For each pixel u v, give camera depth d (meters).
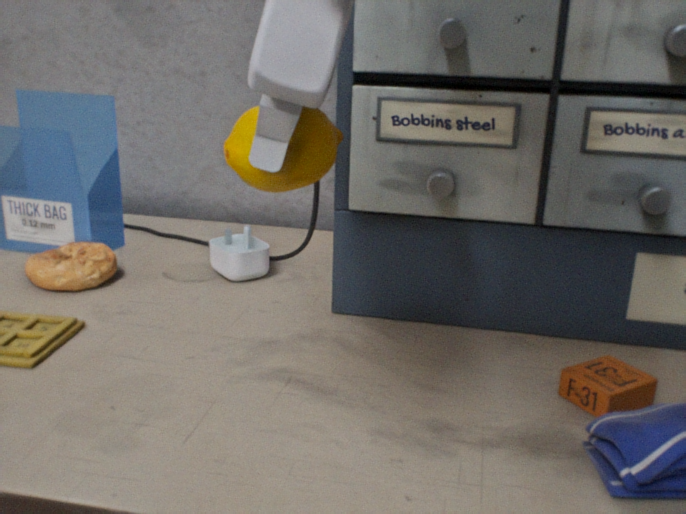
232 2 0.879
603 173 0.573
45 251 0.742
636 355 0.603
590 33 0.544
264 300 0.697
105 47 0.930
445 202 0.607
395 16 0.569
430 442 0.470
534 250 0.612
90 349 0.586
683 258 0.589
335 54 0.306
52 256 0.733
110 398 0.513
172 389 0.527
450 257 0.629
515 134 0.576
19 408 0.497
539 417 0.504
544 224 0.596
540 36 0.552
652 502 0.418
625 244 0.595
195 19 0.895
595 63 0.550
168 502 0.406
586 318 0.621
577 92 0.792
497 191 0.595
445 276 0.636
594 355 0.601
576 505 0.413
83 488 0.416
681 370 0.579
